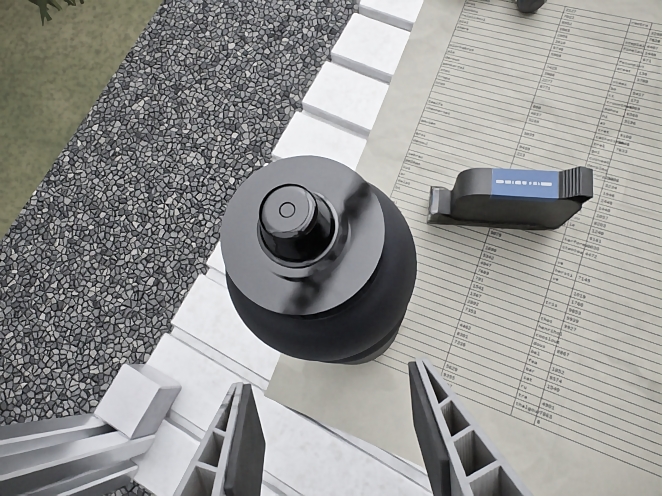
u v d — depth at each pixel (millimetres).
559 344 333
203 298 378
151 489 346
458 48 404
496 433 324
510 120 381
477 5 413
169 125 1342
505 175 303
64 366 1199
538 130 375
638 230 345
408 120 393
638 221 347
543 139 373
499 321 342
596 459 312
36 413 1177
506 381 331
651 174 354
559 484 311
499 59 396
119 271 1246
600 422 317
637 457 309
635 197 352
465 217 348
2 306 1266
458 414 104
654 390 317
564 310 338
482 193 302
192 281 1210
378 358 347
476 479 86
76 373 1189
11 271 1290
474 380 334
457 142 382
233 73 1358
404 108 397
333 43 1337
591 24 393
